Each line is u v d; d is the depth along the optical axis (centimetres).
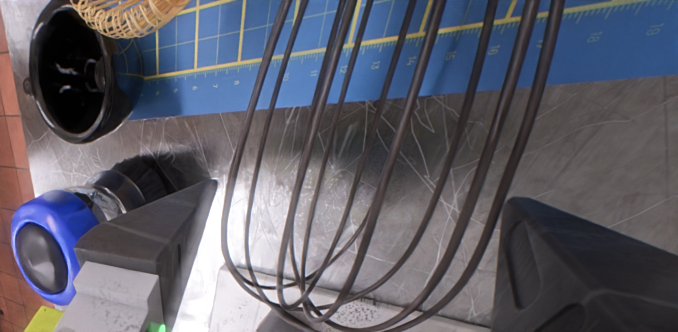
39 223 17.5
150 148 23.2
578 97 12.5
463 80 13.6
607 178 13.0
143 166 23.1
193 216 10.0
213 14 17.3
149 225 9.5
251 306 23.7
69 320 8.7
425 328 18.2
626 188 12.8
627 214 13.1
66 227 17.1
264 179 20.0
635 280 5.8
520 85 12.9
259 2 16.1
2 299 225.7
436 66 13.9
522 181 14.2
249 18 16.6
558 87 12.6
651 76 11.3
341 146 17.2
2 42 126.3
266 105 17.9
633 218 13.0
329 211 18.8
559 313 6.3
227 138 20.1
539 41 12.2
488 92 13.6
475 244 16.0
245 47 17.2
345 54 15.2
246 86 18.0
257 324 24.1
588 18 11.4
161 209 10.3
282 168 19.2
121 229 9.5
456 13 13.0
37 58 18.9
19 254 19.6
